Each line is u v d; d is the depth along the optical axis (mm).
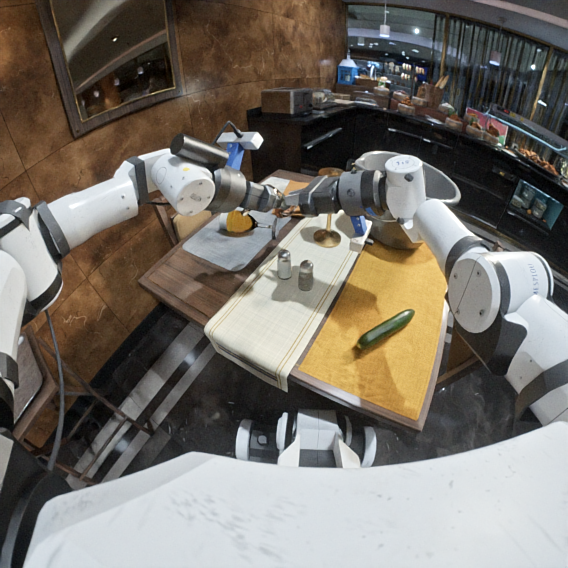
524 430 837
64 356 916
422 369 510
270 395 1207
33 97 386
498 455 51
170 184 301
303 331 598
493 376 1129
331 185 446
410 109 1814
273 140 1537
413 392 476
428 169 733
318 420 571
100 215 250
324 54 1847
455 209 2246
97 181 832
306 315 628
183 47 793
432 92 1824
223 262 763
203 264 764
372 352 552
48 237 203
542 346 120
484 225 2162
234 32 957
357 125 2234
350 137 2250
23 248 161
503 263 167
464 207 2160
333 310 636
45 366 521
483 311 173
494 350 161
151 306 1443
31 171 526
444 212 291
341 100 1989
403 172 334
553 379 97
